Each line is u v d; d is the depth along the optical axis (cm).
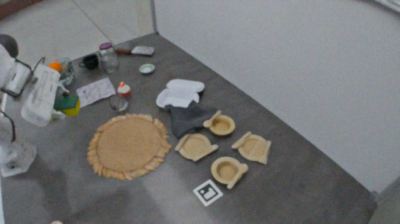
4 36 41.3
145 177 74.9
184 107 94.6
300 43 71.3
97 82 118.8
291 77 81.8
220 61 117.5
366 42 50.5
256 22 84.1
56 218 59.8
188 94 105.8
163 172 76.7
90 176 73.9
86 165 77.4
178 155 82.4
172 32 149.2
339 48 59.3
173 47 150.3
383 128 55.1
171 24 145.2
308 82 75.8
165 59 137.3
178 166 78.7
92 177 73.6
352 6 49.1
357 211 61.1
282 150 83.8
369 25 47.3
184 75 123.2
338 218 60.4
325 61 65.8
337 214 61.5
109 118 97.1
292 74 80.8
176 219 63.5
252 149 83.8
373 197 62.5
